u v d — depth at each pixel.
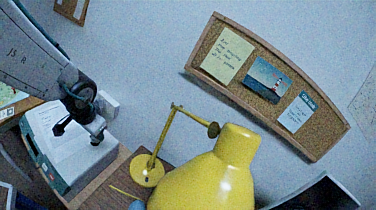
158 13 0.396
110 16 0.462
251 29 0.324
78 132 0.461
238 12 0.317
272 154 0.438
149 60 0.477
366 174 0.252
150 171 0.512
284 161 0.428
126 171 0.487
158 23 0.411
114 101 0.622
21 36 0.063
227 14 0.330
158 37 0.431
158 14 0.398
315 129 0.330
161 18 0.400
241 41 0.334
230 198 0.096
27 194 0.441
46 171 0.290
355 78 0.224
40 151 0.310
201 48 0.384
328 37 0.233
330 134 0.309
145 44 0.458
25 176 0.463
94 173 0.452
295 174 0.427
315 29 0.245
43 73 0.115
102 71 0.592
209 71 0.397
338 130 0.291
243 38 0.331
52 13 0.623
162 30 0.416
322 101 0.295
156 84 0.505
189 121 0.514
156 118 0.568
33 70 0.098
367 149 0.241
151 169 0.507
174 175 0.134
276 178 0.468
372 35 0.136
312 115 0.323
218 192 0.099
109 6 0.444
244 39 0.331
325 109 0.297
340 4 0.169
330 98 0.289
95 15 0.486
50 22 0.669
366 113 0.223
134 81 0.538
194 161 0.135
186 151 0.580
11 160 0.343
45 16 0.683
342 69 0.242
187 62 0.412
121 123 0.678
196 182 0.110
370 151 0.232
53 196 0.589
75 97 0.185
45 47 0.102
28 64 0.088
